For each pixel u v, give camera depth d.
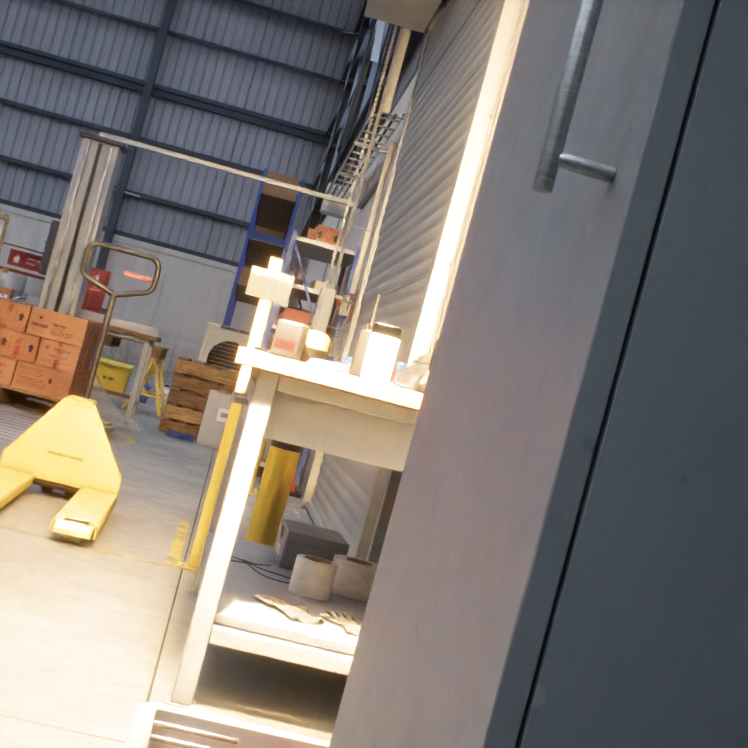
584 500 0.657
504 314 0.893
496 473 0.785
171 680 3.037
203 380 11.674
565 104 0.687
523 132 1.012
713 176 0.656
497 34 4.681
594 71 0.814
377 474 4.680
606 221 0.685
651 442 0.656
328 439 2.904
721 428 0.660
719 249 0.657
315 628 3.007
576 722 0.655
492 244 1.016
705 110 0.654
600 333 0.653
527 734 0.652
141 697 2.829
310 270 18.365
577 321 0.690
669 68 0.653
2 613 3.259
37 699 2.619
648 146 0.653
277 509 4.445
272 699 3.104
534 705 0.652
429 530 0.956
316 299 9.779
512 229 0.948
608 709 0.657
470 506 0.834
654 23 0.697
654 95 0.658
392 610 1.022
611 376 0.654
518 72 1.117
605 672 0.656
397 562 1.060
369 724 0.988
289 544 3.799
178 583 4.313
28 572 3.842
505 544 0.715
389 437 2.920
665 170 0.654
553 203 0.830
